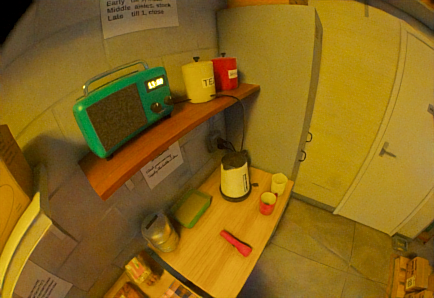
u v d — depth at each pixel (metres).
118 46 0.294
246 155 0.860
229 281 0.571
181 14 0.393
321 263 1.332
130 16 0.258
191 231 0.742
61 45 0.143
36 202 0.121
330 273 1.240
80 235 0.375
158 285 0.552
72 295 0.319
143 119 0.347
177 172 0.753
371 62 0.652
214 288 0.551
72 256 0.343
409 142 0.771
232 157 0.731
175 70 0.519
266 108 0.750
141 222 0.636
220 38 0.598
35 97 0.148
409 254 1.076
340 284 1.136
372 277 1.080
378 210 1.315
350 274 1.180
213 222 0.773
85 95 0.218
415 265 0.775
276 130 0.803
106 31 0.231
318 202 1.762
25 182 0.119
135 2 0.233
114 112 0.271
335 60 0.811
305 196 1.822
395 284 0.880
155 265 0.617
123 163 0.296
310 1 0.574
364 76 0.754
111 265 0.517
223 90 0.603
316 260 1.363
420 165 0.770
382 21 0.373
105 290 0.489
